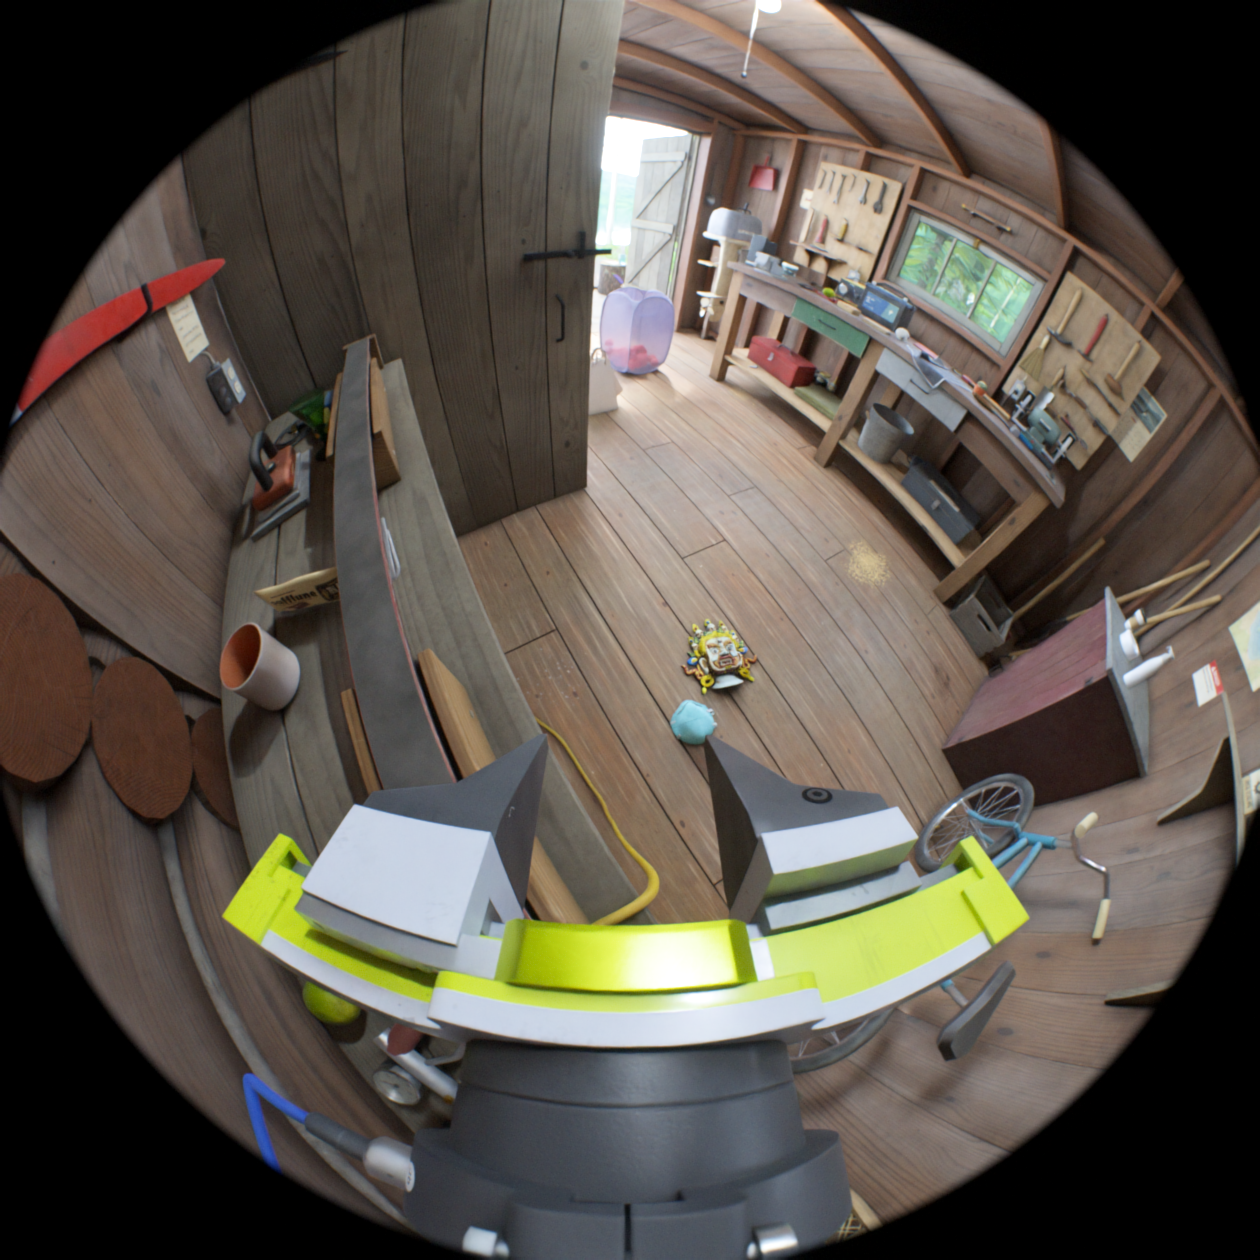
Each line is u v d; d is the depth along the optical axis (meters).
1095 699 0.513
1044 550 1.266
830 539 1.650
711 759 0.120
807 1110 0.292
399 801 0.076
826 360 2.066
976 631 1.400
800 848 0.064
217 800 0.221
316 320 0.493
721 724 1.197
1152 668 0.318
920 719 1.255
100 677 0.095
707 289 2.438
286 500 0.442
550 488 1.510
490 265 0.643
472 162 0.349
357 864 0.053
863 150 0.624
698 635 1.309
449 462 1.132
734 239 1.616
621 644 1.298
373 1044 0.150
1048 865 0.487
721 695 1.244
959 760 1.108
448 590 0.406
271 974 0.144
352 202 0.291
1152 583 0.584
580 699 1.196
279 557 0.406
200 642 0.286
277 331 0.438
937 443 1.680
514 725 0.346
